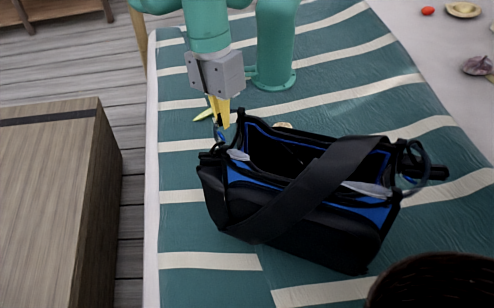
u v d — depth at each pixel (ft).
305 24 4.325
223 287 2.688
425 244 2.601
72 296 3.302
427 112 3.155
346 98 3.523
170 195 3.253
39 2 9.091
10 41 9.002
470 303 1.860
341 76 3.709
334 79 3.703
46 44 8.574
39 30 9.046
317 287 2.562
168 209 3.170
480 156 2.803
